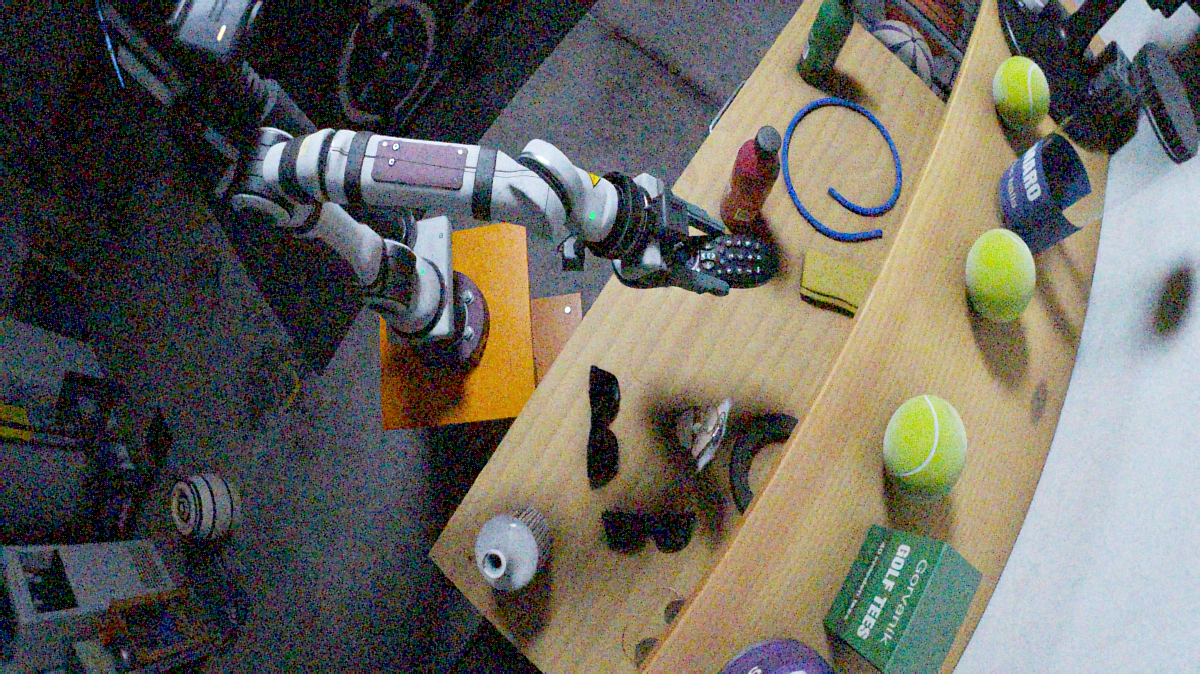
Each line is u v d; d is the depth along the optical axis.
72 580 0.981
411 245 0.798
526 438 0.766
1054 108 0.371
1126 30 0.375
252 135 0.359
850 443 0.341
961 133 0.380
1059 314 0.349
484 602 0.726
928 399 0.297
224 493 1.534
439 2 1.658
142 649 1.341
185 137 1.443
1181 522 0.149
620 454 0.758
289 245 1.805
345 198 0.371
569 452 0.761
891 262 0.362
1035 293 0.353
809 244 0.801
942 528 0.326
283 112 0.443
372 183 0.364
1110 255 0.335
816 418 0.345
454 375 0.955
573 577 0.730
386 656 1.542
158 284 1.826
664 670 0.320
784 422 0.735
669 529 0.715
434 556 0.740
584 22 1.920
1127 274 0.298
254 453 1.676
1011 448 0.332
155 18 2.203
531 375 0.950
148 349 1.772
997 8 0.404
